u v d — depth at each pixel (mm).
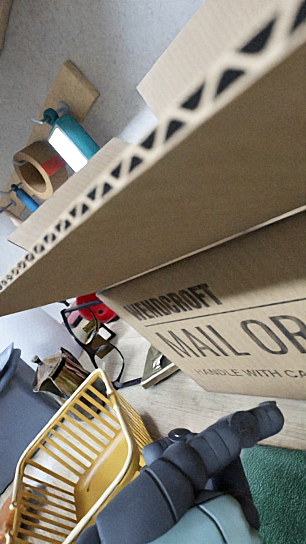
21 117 670
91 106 547
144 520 117
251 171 54
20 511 295
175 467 136
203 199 64
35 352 661
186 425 329
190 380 375
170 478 131
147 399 410
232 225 121
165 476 131
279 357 223
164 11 395
